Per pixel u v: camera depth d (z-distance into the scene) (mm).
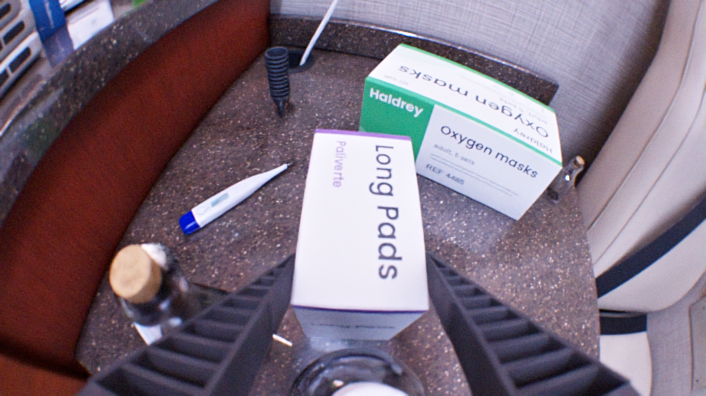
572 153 474
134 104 206
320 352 189
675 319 330
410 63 263
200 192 259
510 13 321
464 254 243
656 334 384
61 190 140
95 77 129
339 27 397
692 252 258
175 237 229
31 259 110
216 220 243
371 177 161
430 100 227
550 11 291
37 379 82
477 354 65
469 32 368
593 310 209
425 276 129
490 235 256
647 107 207
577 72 346
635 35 239
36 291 112
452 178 273
